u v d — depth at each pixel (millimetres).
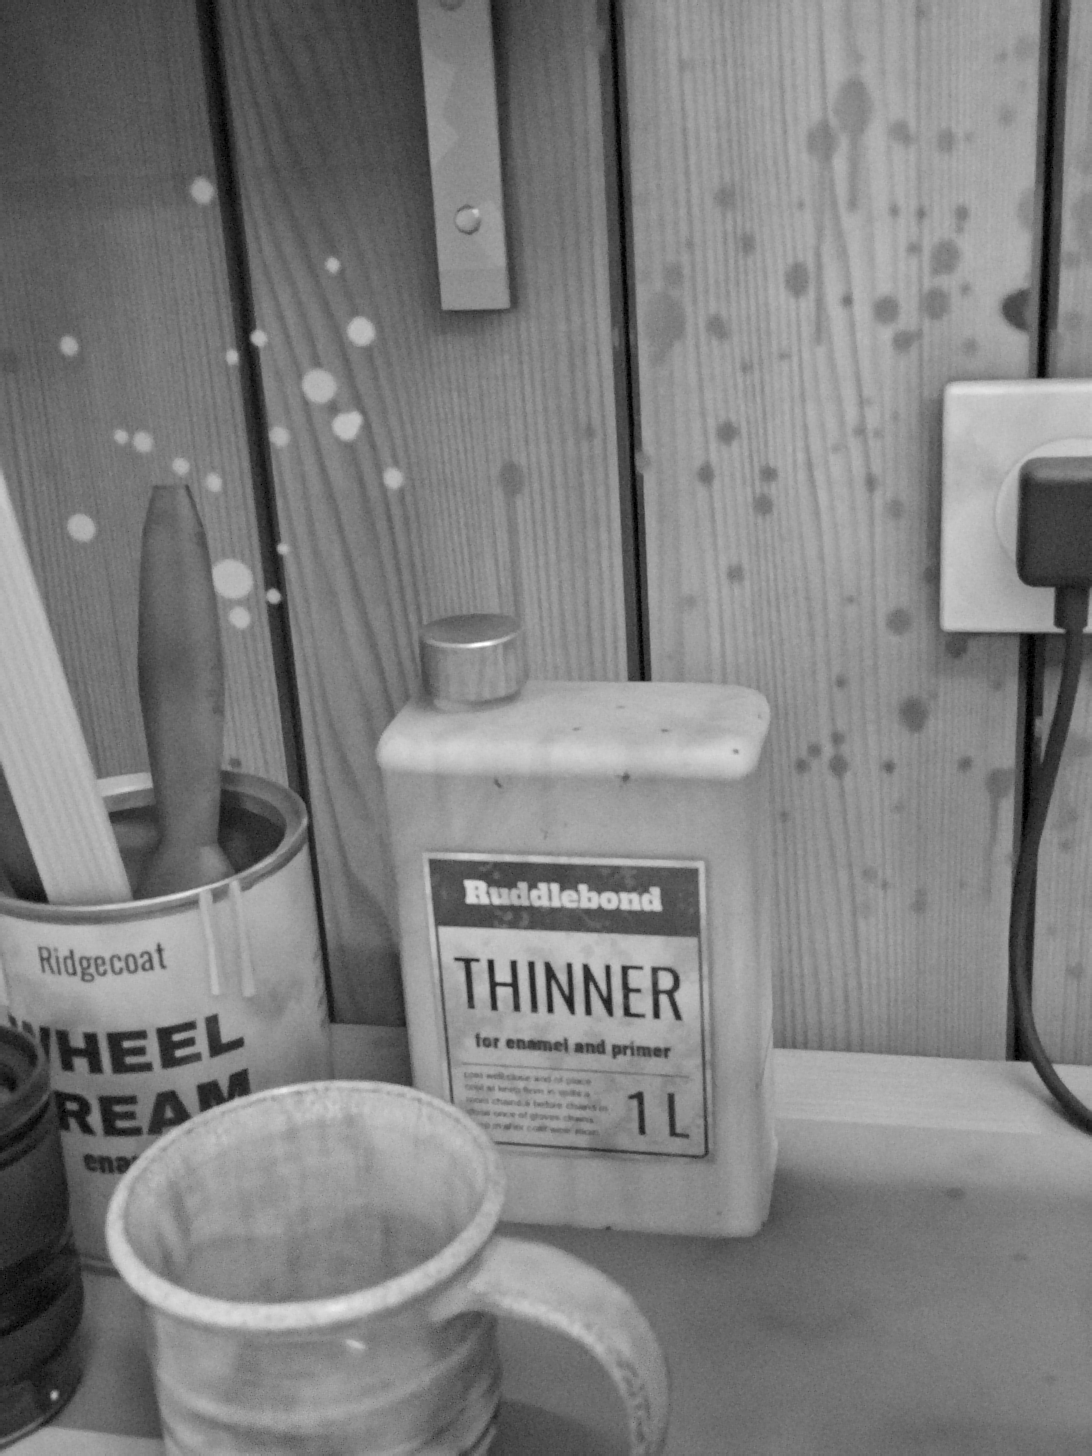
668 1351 515
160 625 590
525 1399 500
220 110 617
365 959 720
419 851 538
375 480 648
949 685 631
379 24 591
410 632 666
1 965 537
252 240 626
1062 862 646
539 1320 405
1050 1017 668
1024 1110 620
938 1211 569
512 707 540
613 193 597
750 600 635
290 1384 404
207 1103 545
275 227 623
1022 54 555
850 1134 611
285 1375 403
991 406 581
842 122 571
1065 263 573
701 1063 541
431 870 537
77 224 638
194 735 594
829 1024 688
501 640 528
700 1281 543
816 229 586
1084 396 574
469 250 605
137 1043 532
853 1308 528
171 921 522
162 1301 402
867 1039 687
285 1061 561
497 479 638
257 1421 410
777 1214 572
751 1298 535
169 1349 417
